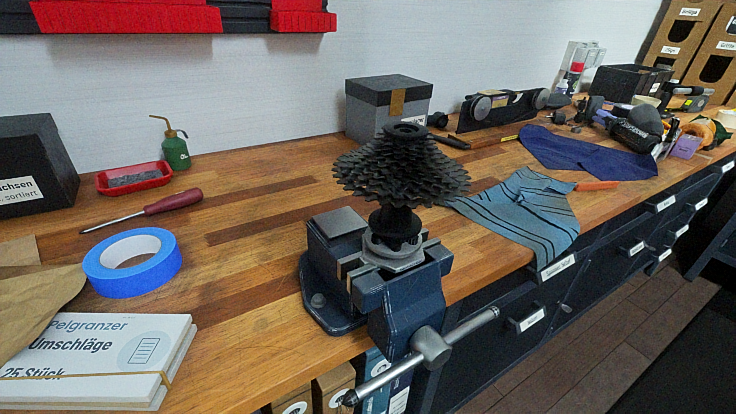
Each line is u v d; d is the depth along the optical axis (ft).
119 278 1.459
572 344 4.658
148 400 1.079
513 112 3.767
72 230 1.906
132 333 1.253
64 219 1.987
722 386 4.235
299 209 2.213
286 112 3.159
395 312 1.129
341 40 3.107
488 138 3.383
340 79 3.294
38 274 1.596
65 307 1.463
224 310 1.496
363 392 1.018
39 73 2.144
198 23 2.157
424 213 2.254
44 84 2.181
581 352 4.557
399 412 2.652
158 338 1.241
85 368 1.132
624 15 5.423
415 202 0.891
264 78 2.904
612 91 5.192
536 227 2.178
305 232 2.007
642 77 4.873
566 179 2.815
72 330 1.250
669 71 5.138
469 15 3.760
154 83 2.497
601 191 2.665
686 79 5.682
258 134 3.114
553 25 4.615
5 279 1.560
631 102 4.641
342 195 2.395
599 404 3.974
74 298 1.507
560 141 3.584
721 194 6.603
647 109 3.660
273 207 2.217
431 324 1.240
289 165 2.755
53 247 1.779
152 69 2.450
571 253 2.462
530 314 2.699
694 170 3.249
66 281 1.569
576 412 3.881
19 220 1.956
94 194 2.232
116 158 2.596
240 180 2.499
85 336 1.232
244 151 2.940
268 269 1.728
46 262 1.684
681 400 4.053
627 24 5.602
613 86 5.165
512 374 4.234
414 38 3.521
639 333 4.879
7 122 1.932
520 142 3.503
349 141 3.269
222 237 1.926
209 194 2.310
